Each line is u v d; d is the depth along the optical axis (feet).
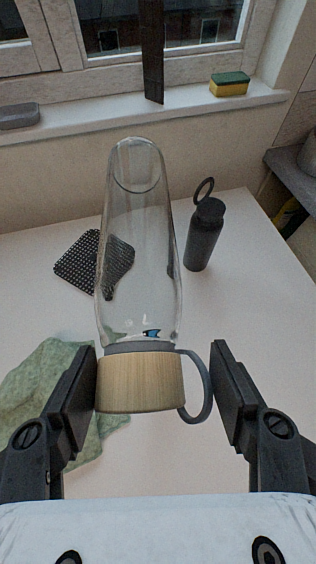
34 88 1.673
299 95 1.876
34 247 2.066
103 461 1.237
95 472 1.213
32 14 1.374
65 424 0.249
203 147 2.126
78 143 1.808
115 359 0.318
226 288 1.776
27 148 1.745
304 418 1.308
